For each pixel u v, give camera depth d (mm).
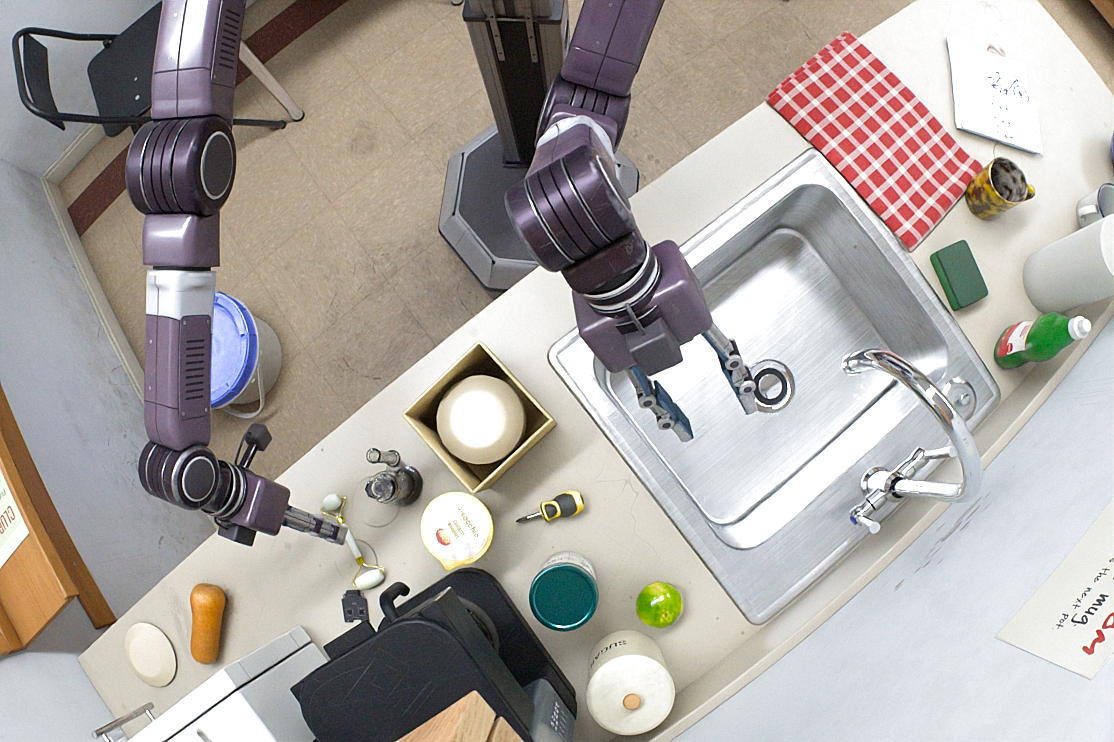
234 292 1994
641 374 618
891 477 886
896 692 585
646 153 1954
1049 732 366
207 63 559
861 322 1152
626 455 986
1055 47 998
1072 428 723
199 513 1822
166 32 545
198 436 663
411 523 1000
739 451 1148
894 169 993
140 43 1604
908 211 987
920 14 1017
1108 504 528
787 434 1146
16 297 1504
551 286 1014
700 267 1021
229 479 713
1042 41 1001
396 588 869
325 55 2042
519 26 1071
